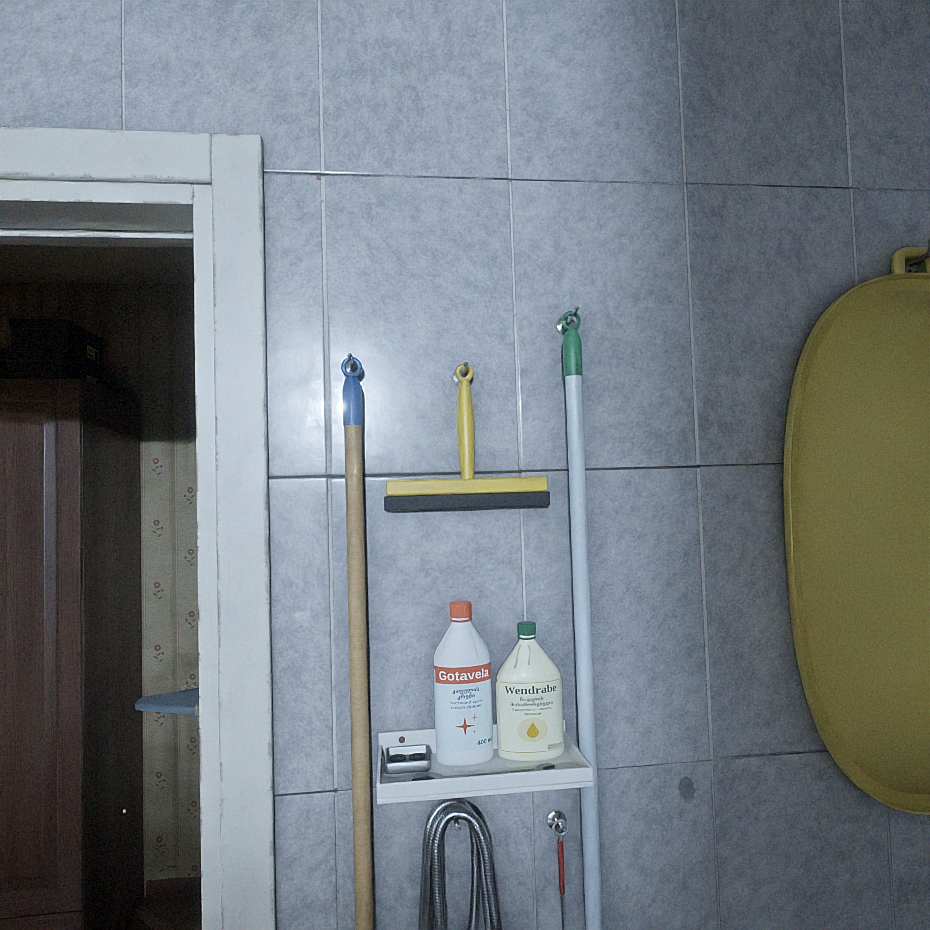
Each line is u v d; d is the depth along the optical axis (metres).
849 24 0.959
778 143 0.936
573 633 0.868
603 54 0.912
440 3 0.889
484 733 0.798
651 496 0.889
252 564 0.814
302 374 0.844
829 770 0.899
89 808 2.235
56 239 0.910
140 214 0.864
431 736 0.835
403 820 0.832
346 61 0.870
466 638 0.804
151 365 2.793
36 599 2.196
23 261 2.513
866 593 0.814
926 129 0.965
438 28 0.887
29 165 0.806
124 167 0.819
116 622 2.489
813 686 0.895
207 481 0.824
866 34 0.961
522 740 0.798
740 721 0.889
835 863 0.894
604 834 0.860
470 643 0.802
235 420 0.820
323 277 0.854
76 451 2.231
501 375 0.874
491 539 0.861
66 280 2.738
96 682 2.311
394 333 0.860
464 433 0.831
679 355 0.904
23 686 2.178
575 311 0.835
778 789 0.890
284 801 0.816
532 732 0.798
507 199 0.886
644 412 0.894
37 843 2.160
